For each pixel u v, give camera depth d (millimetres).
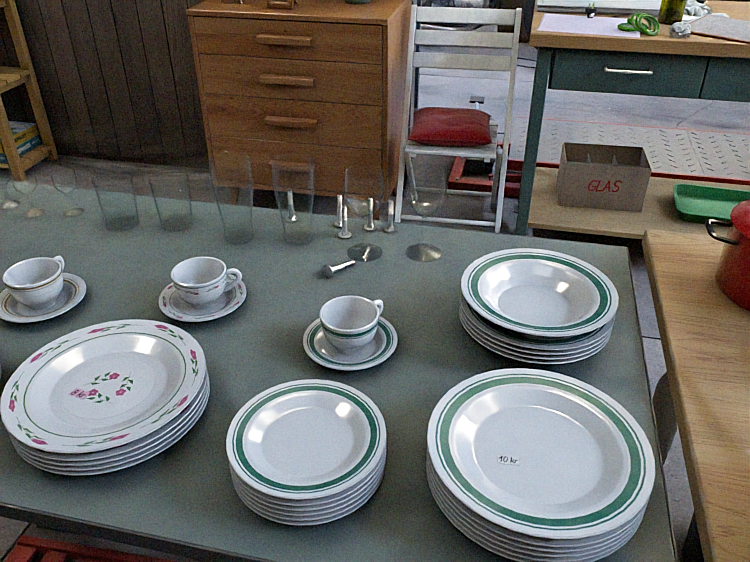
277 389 838
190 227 1310
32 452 772
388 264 1193
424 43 2546
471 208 2963
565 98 4191
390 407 895
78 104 3274
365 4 2460
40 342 1014
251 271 1176
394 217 2897
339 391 836
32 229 1306
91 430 799
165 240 1268
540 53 2066
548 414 812
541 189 2665
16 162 3164
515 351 920
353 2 2458
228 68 2494
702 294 1058
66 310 1049
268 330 1036
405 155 2538
